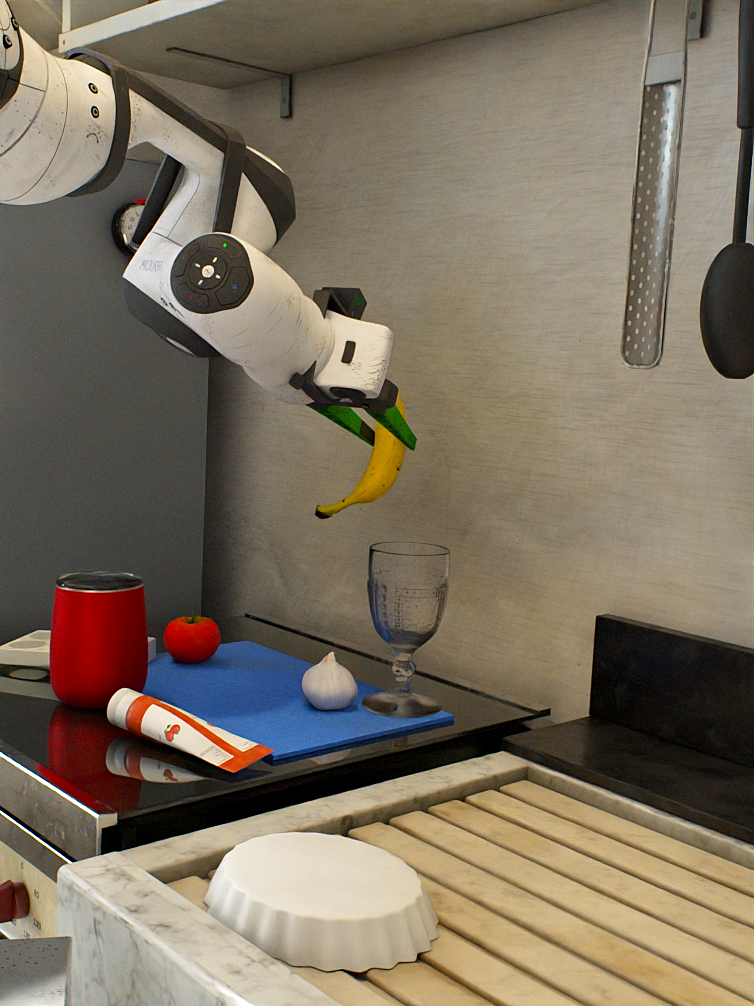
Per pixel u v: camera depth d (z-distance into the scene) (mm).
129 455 1482
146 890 791
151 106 931
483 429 1305
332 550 1510
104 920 774
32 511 1408
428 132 1346
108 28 1383
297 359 1047
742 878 885
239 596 1669
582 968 742
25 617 1420
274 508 1597
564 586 1230
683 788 996
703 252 1090
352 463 1472
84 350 1425
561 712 1241
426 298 1360
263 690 1184
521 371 1260
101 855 841
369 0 1185
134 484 1492
